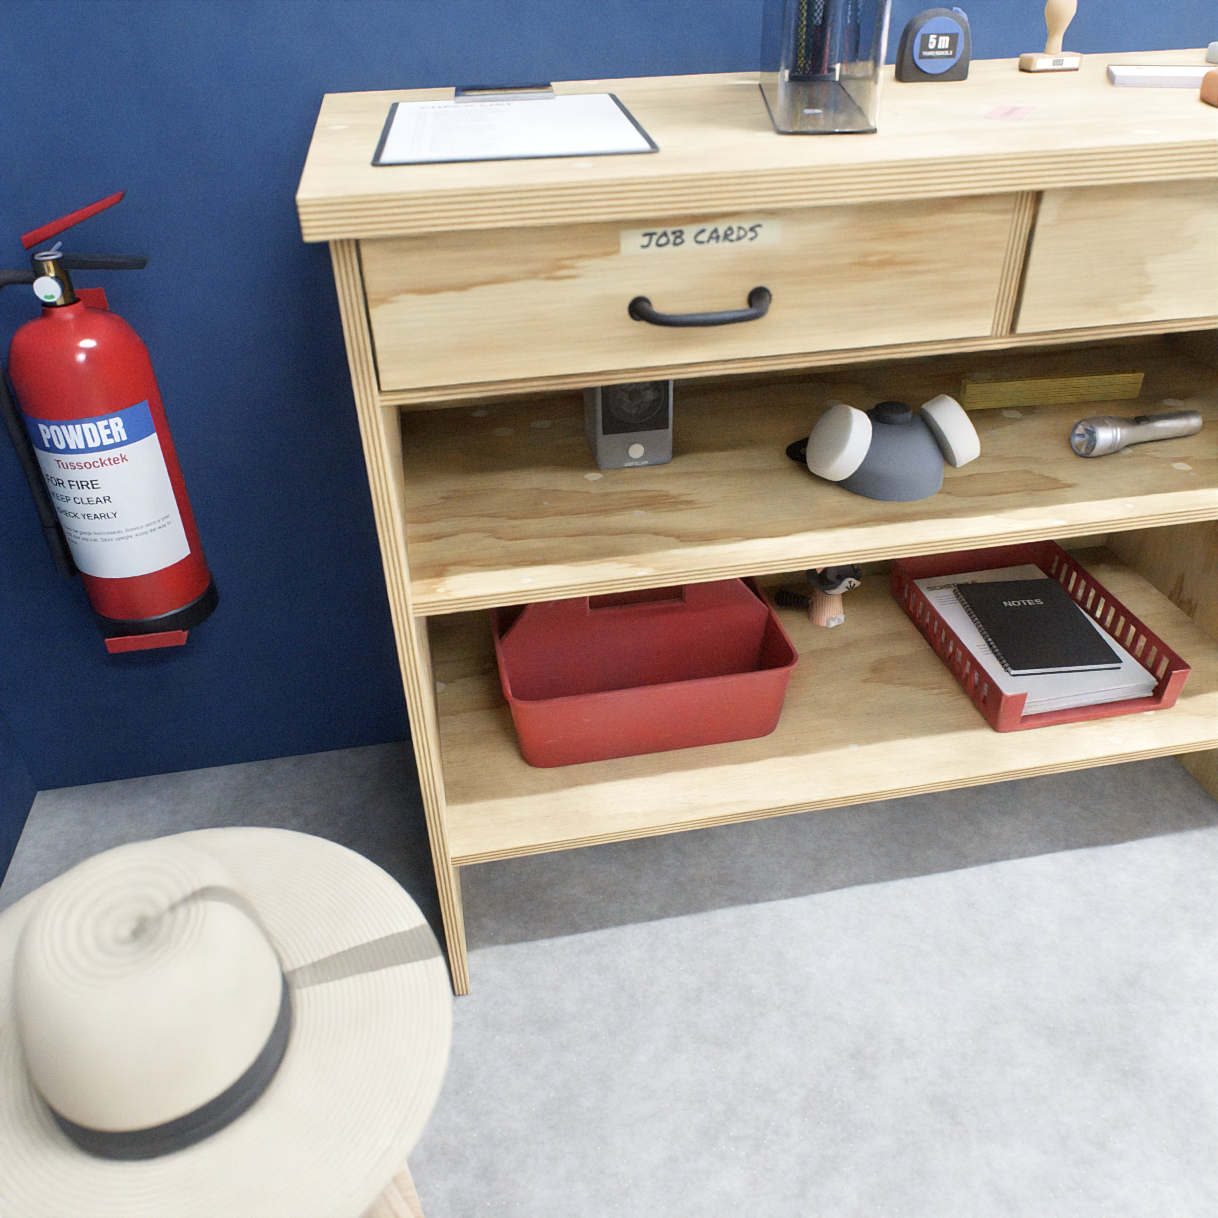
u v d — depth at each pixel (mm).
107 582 1242
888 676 1419
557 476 1187
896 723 1337
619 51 1184
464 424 1314
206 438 1339
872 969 1287
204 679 1534
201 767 1619
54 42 1082
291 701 1583
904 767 1269
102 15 1077
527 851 1185
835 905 1371
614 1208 1058
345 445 1378
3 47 1076
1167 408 1304
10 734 1518
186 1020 617
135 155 1151
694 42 1193
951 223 854
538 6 1145
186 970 626
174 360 1278
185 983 622
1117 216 878
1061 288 904
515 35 1156
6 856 1458
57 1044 605
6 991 746
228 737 1598
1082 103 979
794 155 809
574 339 849
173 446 1238
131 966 634
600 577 1006
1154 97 998
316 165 820
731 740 1310
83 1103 614
